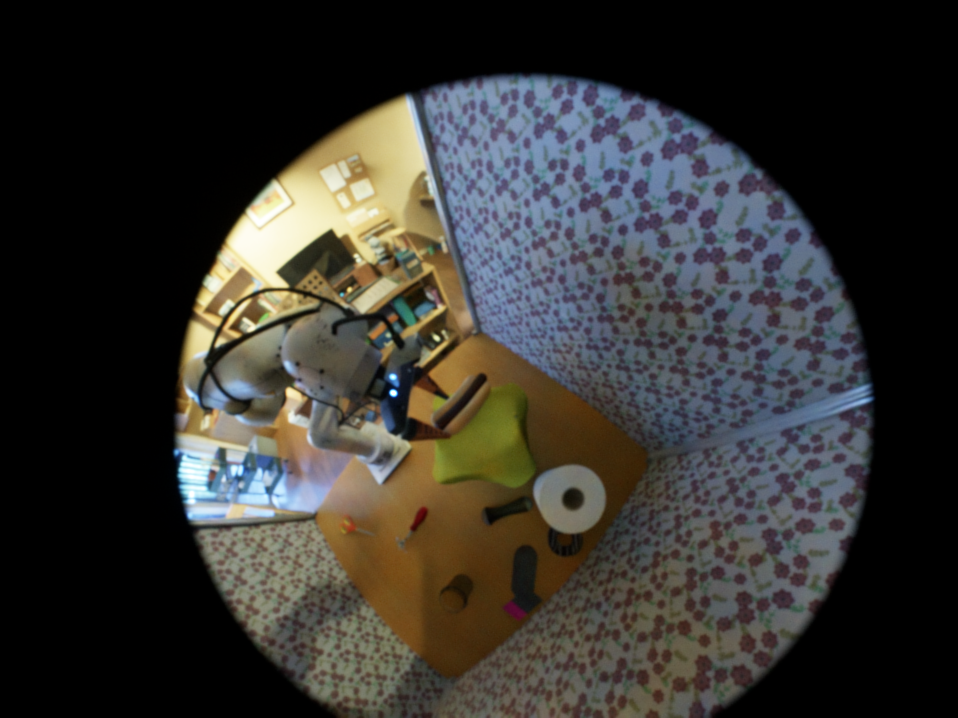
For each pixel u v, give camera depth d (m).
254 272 0.751
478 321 0.687
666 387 0.341
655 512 0.373
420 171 1.372
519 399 0.444
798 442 0.135
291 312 0.126
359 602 0.391
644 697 0.089
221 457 0.620
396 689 0.218
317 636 0.205
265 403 0.162
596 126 0.079
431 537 0.505
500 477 0.394
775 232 0.062
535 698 0.169
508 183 0.193
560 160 0.133
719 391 0.248
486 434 0.410
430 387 0.302
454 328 1.296
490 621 0.420
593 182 0.141
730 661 0.063
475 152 0.157
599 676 0.152
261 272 0.862
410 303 0.980
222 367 0.074
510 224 0.267
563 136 0.102
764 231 0.070
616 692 0.115
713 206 0.088
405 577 0.458
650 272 0.201
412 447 0.595
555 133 0.102
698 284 0.166
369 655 0.262
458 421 0.298
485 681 0.272
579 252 0.247
